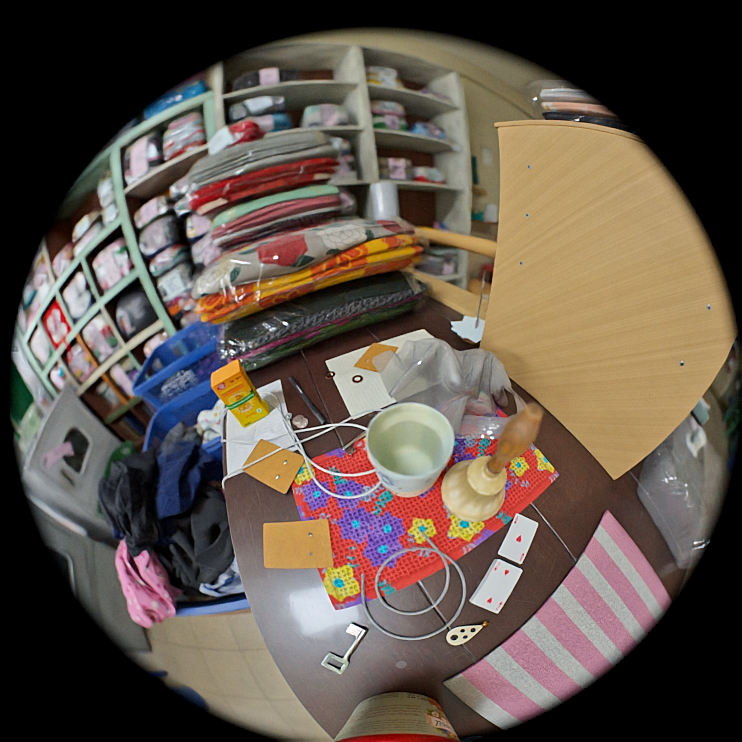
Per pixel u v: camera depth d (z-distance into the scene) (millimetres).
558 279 196
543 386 290
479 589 142
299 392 372
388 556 188
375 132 637
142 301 653
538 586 129
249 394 304
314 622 135
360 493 244
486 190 1375
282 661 90
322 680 76
